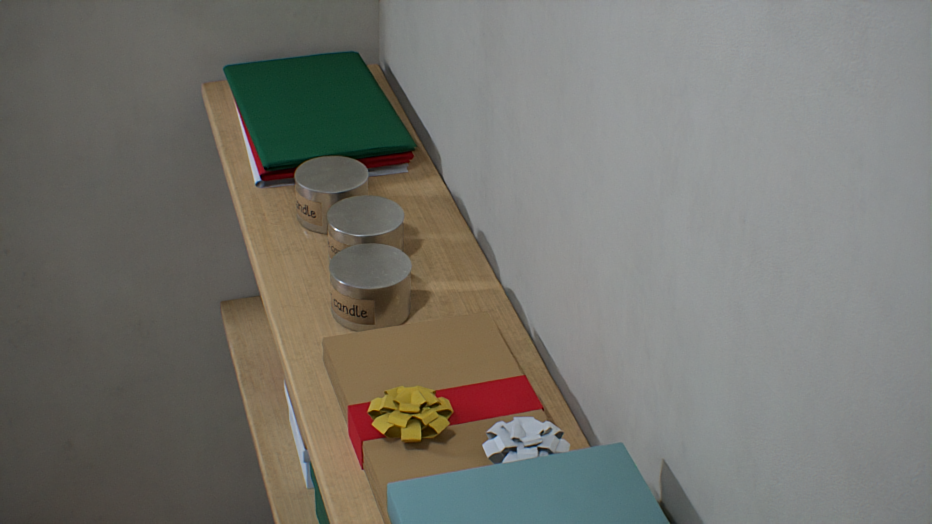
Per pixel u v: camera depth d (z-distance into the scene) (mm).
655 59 890
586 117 1029
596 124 1011
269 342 1754
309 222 1369
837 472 729
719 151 818
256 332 1771
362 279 1217
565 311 1140
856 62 656
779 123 741
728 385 851
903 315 647
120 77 1617
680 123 867
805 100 710
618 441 1058
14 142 1621
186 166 1707
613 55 959
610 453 959
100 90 1618
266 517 2063
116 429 1895
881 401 676
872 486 695
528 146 1174
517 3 1149
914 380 644
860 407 697
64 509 1945
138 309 1800
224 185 1738
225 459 1979
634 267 978
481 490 924
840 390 716
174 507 2001
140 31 1593
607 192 1009
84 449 1897
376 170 1471
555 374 1189
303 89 1560
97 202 1698
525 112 1169
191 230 1759
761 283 789
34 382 1813
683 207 881
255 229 1376
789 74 722
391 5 1599
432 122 1486
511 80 1195
